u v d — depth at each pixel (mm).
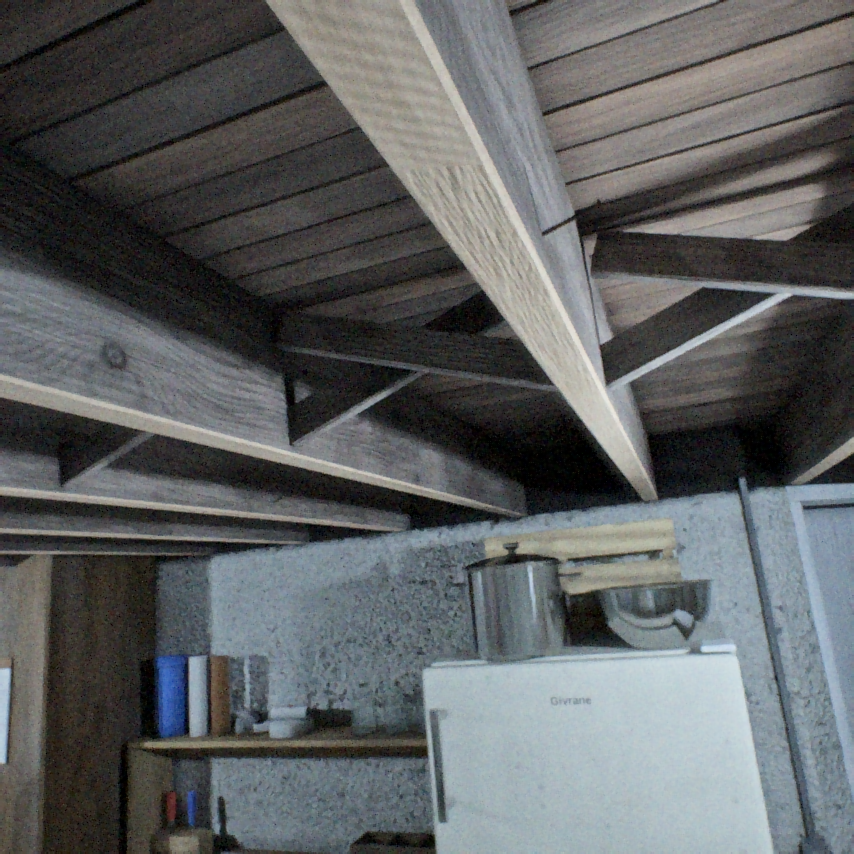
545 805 1268
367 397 842
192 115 529
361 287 856
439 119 266
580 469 2112
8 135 531
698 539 1922
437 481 1385
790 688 1772
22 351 523
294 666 2313
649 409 1690
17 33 440
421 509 2280
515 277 413
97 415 619
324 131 560
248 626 2406
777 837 1728
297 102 524
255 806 2262
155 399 653
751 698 1800
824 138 633
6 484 925
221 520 1969
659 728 1222
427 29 226
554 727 1287
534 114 508
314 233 717
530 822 1272
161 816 2307
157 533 1722
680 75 534
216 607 2468
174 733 2271
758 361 1357
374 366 846
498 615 1403
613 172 657
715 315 709
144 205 641
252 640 2389
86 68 473
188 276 730
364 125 265
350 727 2151
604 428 887
